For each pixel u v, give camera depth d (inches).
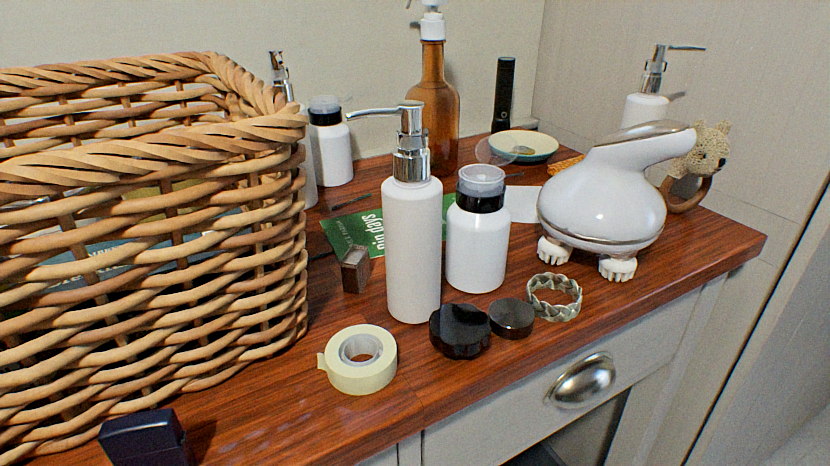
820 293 25.48
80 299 9.93
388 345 13.99
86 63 15.53
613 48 27.33
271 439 12.15
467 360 14.46
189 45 21.96
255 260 12.00
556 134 33.24
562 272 18.37
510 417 17.98
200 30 21.90
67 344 10.56
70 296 9.81
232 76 14.95
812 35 19.06
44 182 8.45
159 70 16.73
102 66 15.66
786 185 21.34
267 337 13.62
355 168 27.04
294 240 13.68
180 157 9.51
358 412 12.85
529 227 21.32
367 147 29.35
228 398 13.25
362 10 25.28
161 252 10.50
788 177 21.19
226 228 11.18
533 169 26.89
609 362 19.37
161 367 12.39
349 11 24.95
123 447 10.10
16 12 18.47
